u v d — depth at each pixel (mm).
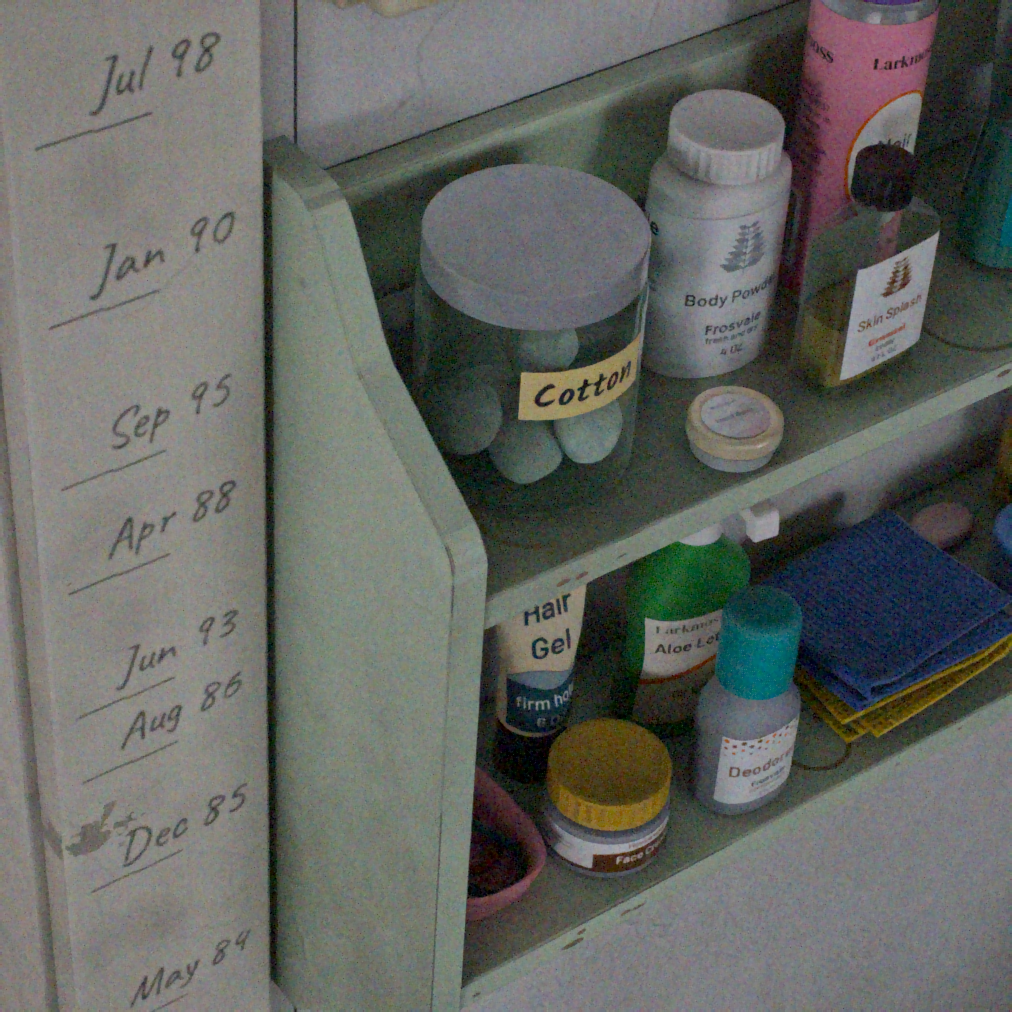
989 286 1171
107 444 1010
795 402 1106
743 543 1342
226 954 1244
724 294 1086
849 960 1682
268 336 1039
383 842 1125
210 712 1136
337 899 1190
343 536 1049
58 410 985
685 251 1071
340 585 1068
